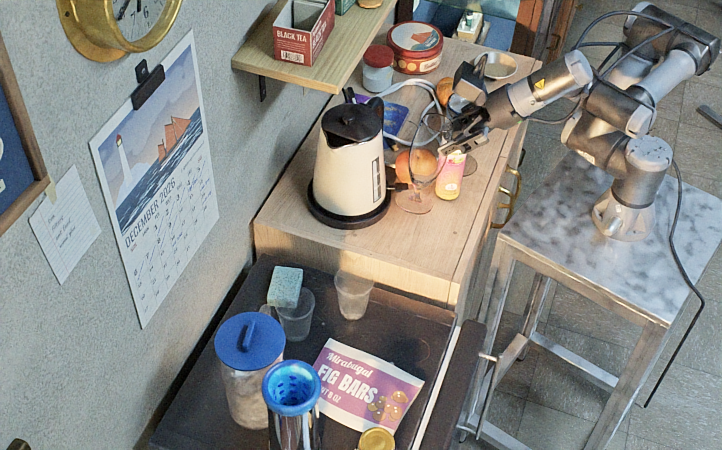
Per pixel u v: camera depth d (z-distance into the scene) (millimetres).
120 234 1206
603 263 1661
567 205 1769
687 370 2561
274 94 1655
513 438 2232
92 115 1057
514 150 2070
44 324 1088
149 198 1261
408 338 1595
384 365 1544
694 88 3530
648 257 1676
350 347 1574
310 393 1266
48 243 1041
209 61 1334
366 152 1585
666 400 2486
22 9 874
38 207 998
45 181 965
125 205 1196
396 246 1674
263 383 1257
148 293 1352
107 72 1061
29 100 928
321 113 1994
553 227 1724
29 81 918
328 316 1624
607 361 2574
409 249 1670
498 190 1884
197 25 1259
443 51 2132
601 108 1455
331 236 1687
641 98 1436
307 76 1380
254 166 1663
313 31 1357
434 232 1703
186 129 1314
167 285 1414
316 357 1559
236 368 1294
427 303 1691
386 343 1586
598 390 2502
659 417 2446
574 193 1794
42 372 1118
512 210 1920
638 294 1610
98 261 1176
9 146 899
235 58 1408
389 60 1942
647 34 1548
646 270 1652
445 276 1625
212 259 1590
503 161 1859
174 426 1453
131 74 1118
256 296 1652
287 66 1397
